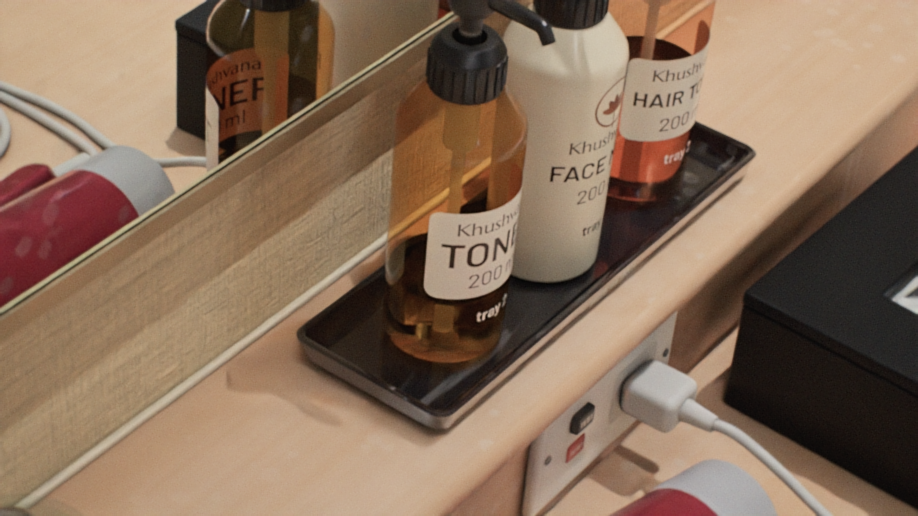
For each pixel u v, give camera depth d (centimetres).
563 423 103.2
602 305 103.3
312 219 99.8
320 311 98.9
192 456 93.1
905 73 121.4
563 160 98.7
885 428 108.0
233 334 98.3
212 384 96.8
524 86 97.0
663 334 109.1
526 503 104.5
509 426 96.1
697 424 106.2
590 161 99.3
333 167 99.4
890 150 129.3
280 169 95.7
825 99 118.7
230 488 91.8
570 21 95.6
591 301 102.0
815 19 125.2
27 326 85.3
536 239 101.5
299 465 93.2
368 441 94.7
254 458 93.3
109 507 90.3
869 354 106.8
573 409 103.5
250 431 94.6
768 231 117.6
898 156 131.1
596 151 99.1
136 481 91.7
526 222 101.1
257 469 92.8
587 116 97.5
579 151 98.6
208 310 95.7
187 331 95.1
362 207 103.1
